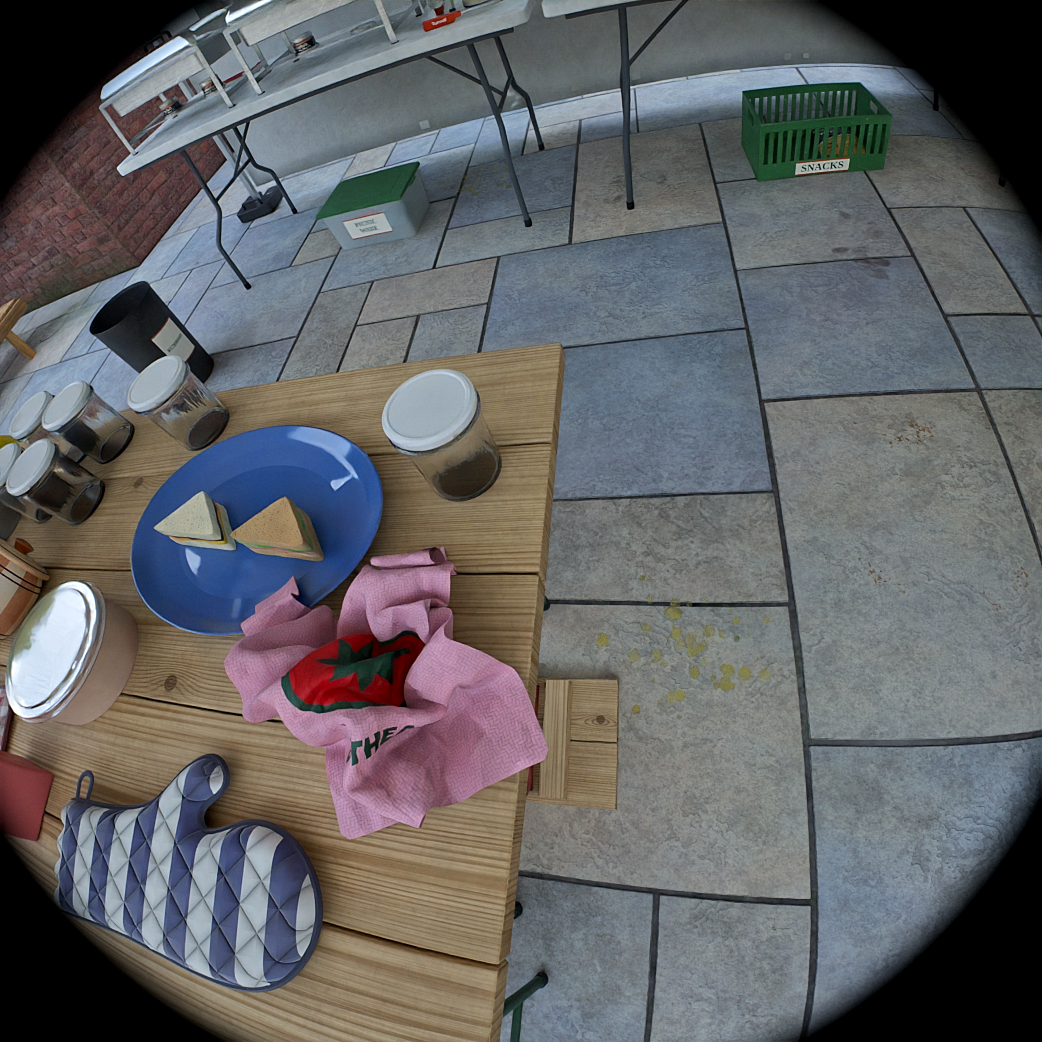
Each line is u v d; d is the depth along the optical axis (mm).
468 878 337
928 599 999
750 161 1887
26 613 585
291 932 321
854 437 1223
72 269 3220
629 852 932
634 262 1766
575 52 2173
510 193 2234
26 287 3362
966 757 841
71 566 621
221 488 598
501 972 309
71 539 649
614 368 1543
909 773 861
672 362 1494
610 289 1726
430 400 437
